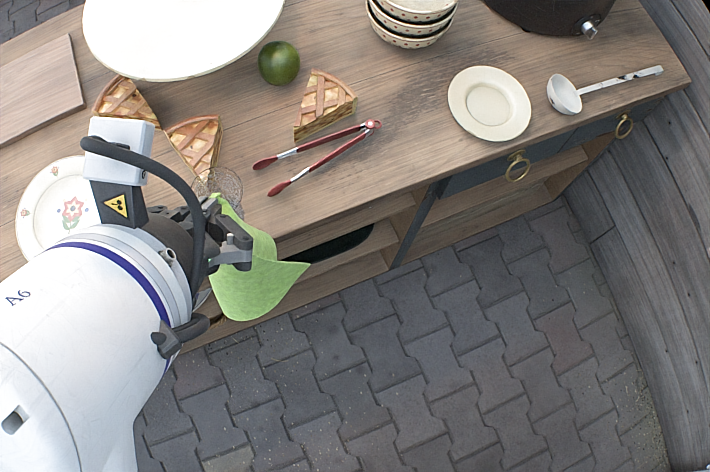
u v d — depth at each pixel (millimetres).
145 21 839
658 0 1021
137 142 306
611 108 954
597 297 1794
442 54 977
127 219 327
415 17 851
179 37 829
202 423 1695
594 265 1831
